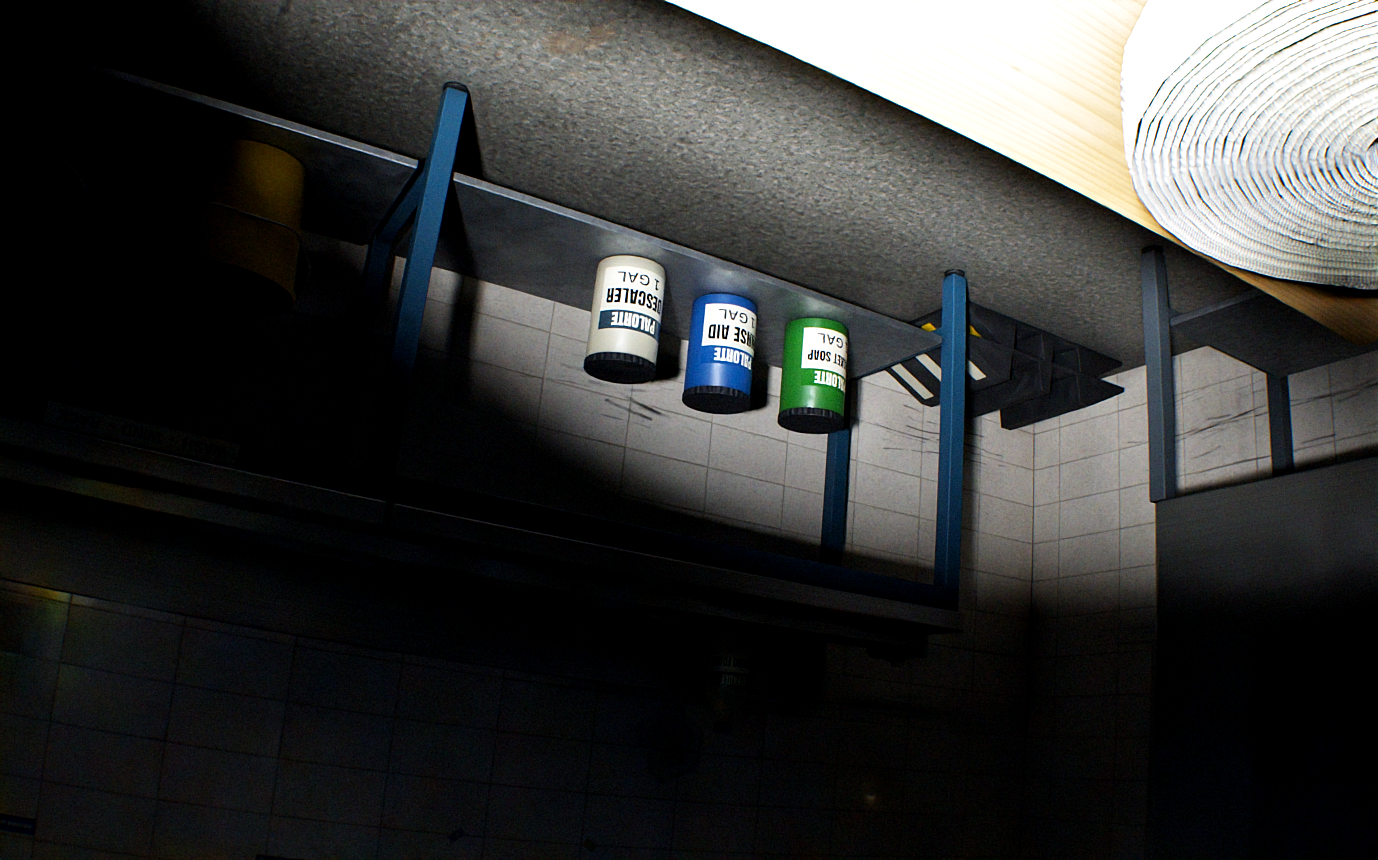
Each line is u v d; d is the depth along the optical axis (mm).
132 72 1955
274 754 2010
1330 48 368
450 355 2367
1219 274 2327
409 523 1717
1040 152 554
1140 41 432
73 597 1887
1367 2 338
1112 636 2778
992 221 2239
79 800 1811
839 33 481
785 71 1822
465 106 2018
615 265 2165
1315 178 453
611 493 2488
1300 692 2196
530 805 2239
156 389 2043
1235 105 415
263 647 2045
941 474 2352
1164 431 2121
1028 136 541
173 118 1780
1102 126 523
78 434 1493
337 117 2086
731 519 2630
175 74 1958
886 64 499
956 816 2779
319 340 2228
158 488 1615
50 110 1659
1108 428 2957
